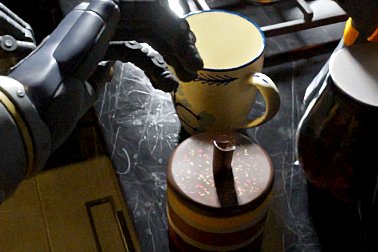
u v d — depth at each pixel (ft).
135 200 1.733
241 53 1.884
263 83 1.612
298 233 1.662
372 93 1.478
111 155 1.858
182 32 1.246
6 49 1.792
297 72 2.154
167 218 1.649
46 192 5.318
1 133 0.904
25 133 0.949
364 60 1.570
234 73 1.634
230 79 1.645
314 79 2.007
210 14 1.823
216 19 1.838
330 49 2.252
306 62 2.195
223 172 1.479
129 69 2.150
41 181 5.406
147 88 2.079
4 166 0.907
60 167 5.528
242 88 1.682
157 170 1.816
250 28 1.794
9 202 5.234
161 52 1.377
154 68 1.406
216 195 1.444
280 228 1.673
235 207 1.421
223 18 1.831
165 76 1.396
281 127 1.955
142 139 1.906
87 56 1.052
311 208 1.724
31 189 5.340
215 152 1.438
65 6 2.424
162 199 1.738
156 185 1.774
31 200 5.254
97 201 4.505
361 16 1.669
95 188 4.565
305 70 2.163
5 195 0.946
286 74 2.145
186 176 1.485
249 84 1.659
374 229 1.676
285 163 1.844
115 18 1.134
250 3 2.415
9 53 1.810
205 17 1.829
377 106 1.445
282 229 1.670
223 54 1.925
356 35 1.737
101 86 1.361
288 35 2.267
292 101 2.044
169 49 1.369
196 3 2.288
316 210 1.719
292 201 1.740
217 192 1.451
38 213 5.156
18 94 0.961
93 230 4.319
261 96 2.060
